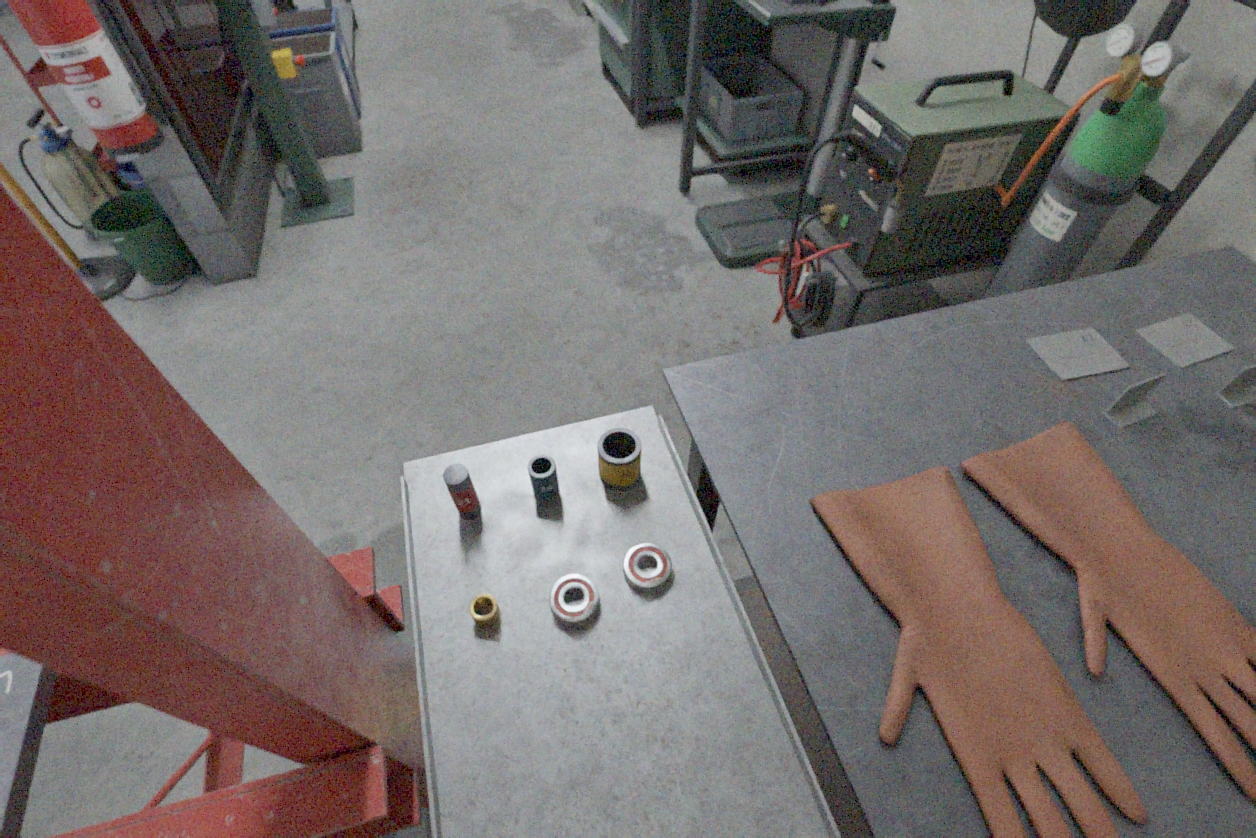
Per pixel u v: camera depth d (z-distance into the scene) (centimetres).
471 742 41.7
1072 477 59.1
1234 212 113.9
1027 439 63.3
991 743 44.3
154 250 194.4
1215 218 117.4
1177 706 46.5
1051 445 61.5
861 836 92.0
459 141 268.6
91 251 219.0
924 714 46.5
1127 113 104.1
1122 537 55.0
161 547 21.5
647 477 55.5
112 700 45.4
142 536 20.6
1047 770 43.4
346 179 245.6
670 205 236.3
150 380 23.2
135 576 19.7
